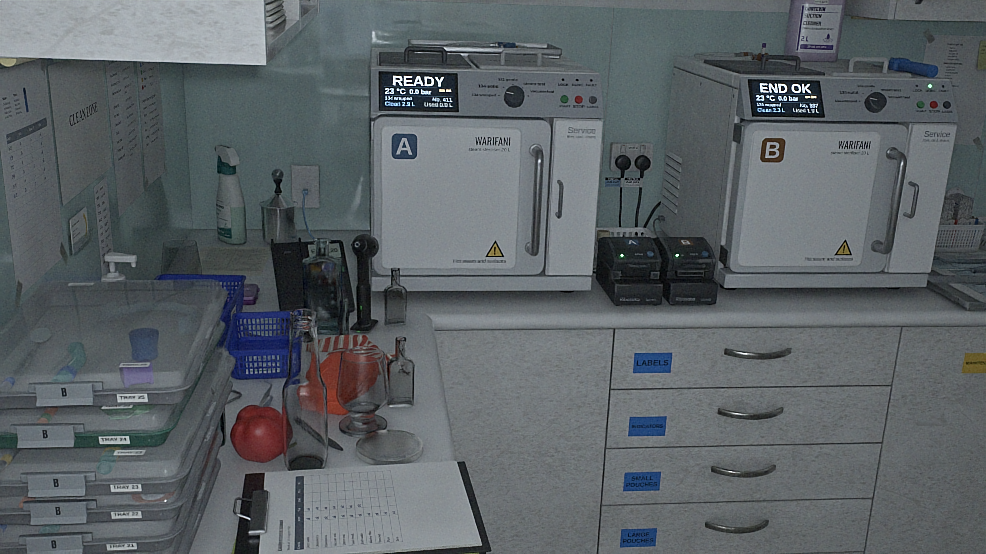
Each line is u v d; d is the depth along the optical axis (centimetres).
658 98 264.7
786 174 212.7
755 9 261.3
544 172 204.9
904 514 234.6
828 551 235.2
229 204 244.3
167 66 228.5
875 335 219.0
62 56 86.8
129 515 104.1
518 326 205.8
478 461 216.4
